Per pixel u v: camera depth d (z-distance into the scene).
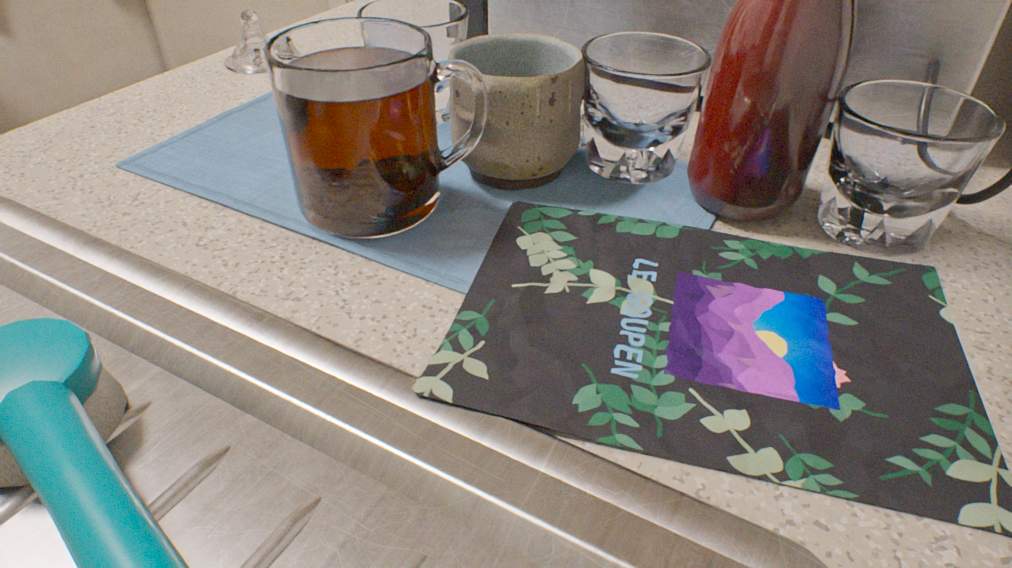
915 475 0.239
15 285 0.330
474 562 0.218
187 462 0.249
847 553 0.217
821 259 0.342
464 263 0.339
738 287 0.324
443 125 0.465
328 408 0.261
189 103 0.498
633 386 0.273
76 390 0.238
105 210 0.380
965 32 0.382
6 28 2.168
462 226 0.365
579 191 0.394
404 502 0.236
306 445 0.255
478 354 0.286
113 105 0.495
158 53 2.649
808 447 0.249
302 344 0.288
